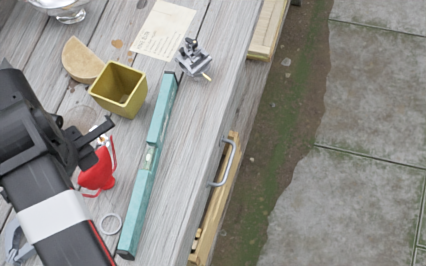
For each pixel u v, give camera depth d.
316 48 2.053
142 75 0.993
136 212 0.924
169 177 0.999
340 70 2.009
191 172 1.000
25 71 1.114
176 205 0.976
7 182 0.453
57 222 0.444
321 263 1.727
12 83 0.534
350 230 1.764
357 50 2.040
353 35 2.068
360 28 2.079
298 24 2.104
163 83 1.025
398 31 2.068
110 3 1.172
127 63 1.106
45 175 0.456
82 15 1.158
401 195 1.801
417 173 1.828
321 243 1.753
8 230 0.945
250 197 1.832
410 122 1.906
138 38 1.129
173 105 1.060
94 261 0.440
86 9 1.169
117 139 1.038
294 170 1.861
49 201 0.445
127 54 1.115
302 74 2.011
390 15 2.096
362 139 1.892
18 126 0.460
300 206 1.808
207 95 1.064
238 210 1.816
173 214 0.970
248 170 1.872
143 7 1.162
